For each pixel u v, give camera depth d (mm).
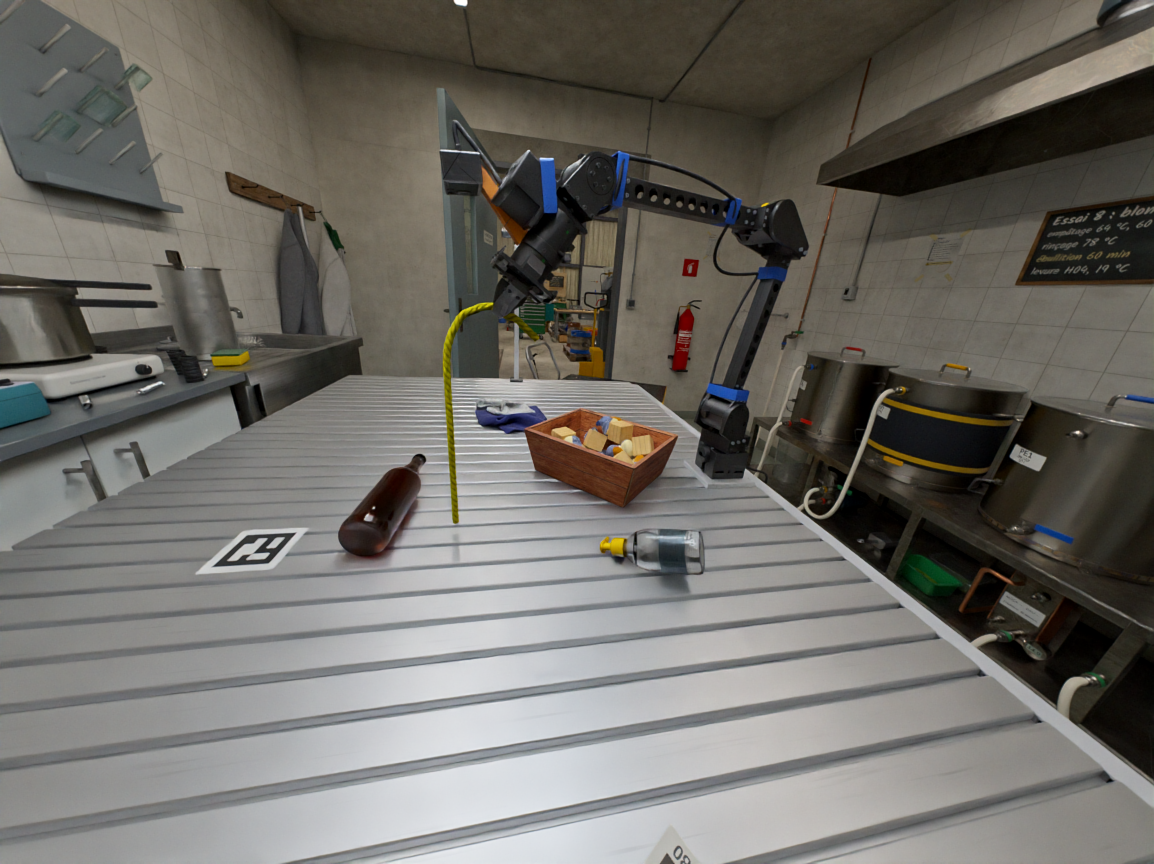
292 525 597
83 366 815
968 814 313
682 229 3149
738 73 2407
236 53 1837
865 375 1824
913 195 1929
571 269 13604
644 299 3301
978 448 1409
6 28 1002
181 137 1538
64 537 538
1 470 601
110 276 1271
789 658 442
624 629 452
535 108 2673
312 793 289
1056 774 335
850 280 2291
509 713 353
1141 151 1225
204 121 1651
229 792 287
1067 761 346
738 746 340
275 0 2047
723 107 2835
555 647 432
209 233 1680
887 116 2066
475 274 2414
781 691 391
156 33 1430
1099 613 956
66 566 490
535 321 9040
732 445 794
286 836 266
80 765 296
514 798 295
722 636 451
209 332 1188
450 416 538
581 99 2703
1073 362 1373
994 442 1406
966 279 1700
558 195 479
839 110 2374
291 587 479
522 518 658
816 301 2550
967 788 321
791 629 468
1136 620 899
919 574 1425
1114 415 1022
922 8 1804
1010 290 1548
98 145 1223
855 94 2262
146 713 334
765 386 3068
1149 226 1205
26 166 1044
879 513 1972
